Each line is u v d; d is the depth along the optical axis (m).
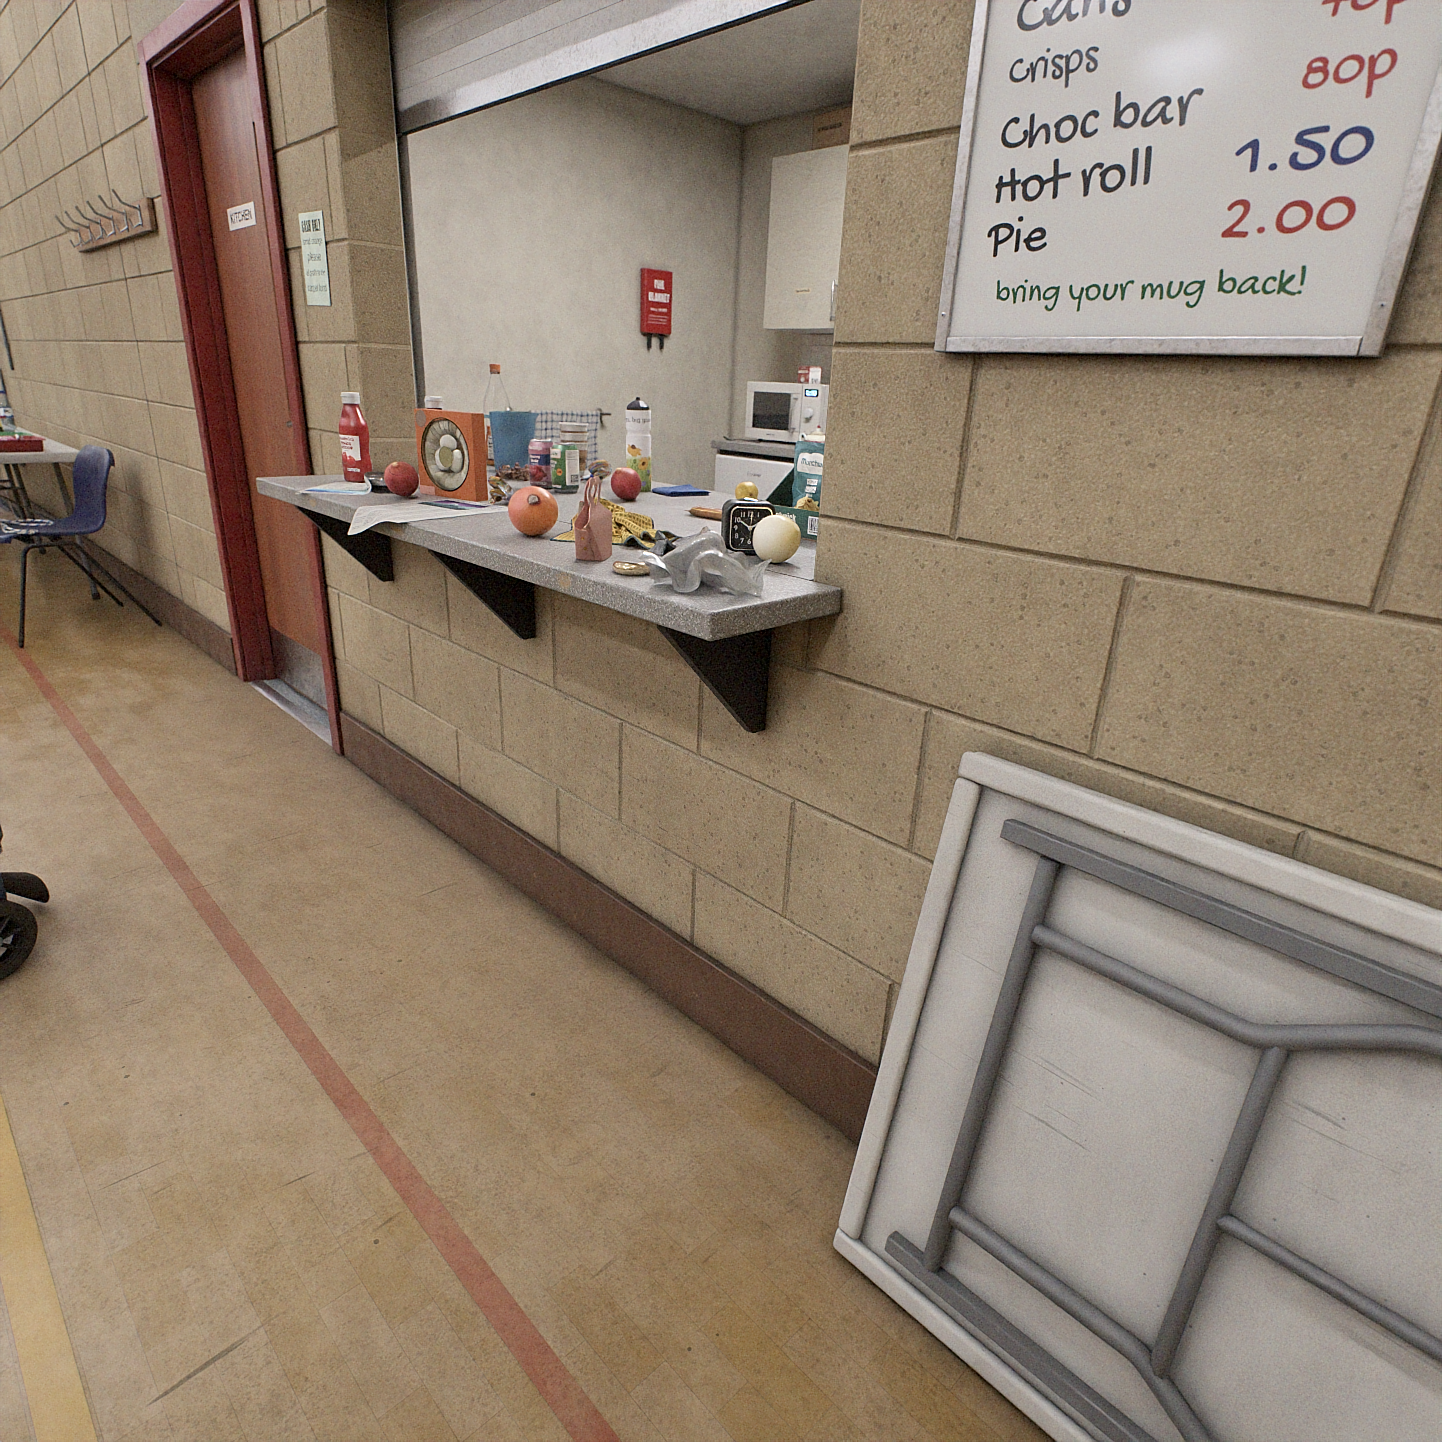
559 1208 1.338
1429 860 0.831
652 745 1.669
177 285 2.979
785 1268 1.263
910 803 1.258
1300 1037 0.864
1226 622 0.911
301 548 3.006
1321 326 0.790
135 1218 1.292
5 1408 1.053
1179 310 0.867
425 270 3.635
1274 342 0.813
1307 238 0.783
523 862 2.106
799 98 4.047
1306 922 0.884
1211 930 0.944
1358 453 0.802
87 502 4.032
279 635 3.372
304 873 2.185
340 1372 1.107
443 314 3.737
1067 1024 1.054
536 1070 1.601
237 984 1.786
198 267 2.966
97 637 3.927
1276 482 0.852
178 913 2.005
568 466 2.095
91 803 2.477
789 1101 1.557
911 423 1.122
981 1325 1.115
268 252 2.650
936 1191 1.181
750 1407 1.089
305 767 2.758
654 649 1.600
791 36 3.332
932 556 1.143
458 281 3.741
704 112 4.324
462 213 3.672
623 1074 1.601
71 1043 1.614
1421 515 0.780
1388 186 0.737
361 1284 1.214
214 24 2.359
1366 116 0.737
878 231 1.097
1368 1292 0.854
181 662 3.655
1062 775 1.081
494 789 2.175
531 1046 1.657
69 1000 1.720
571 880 1.960
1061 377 0.976
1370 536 0.809
